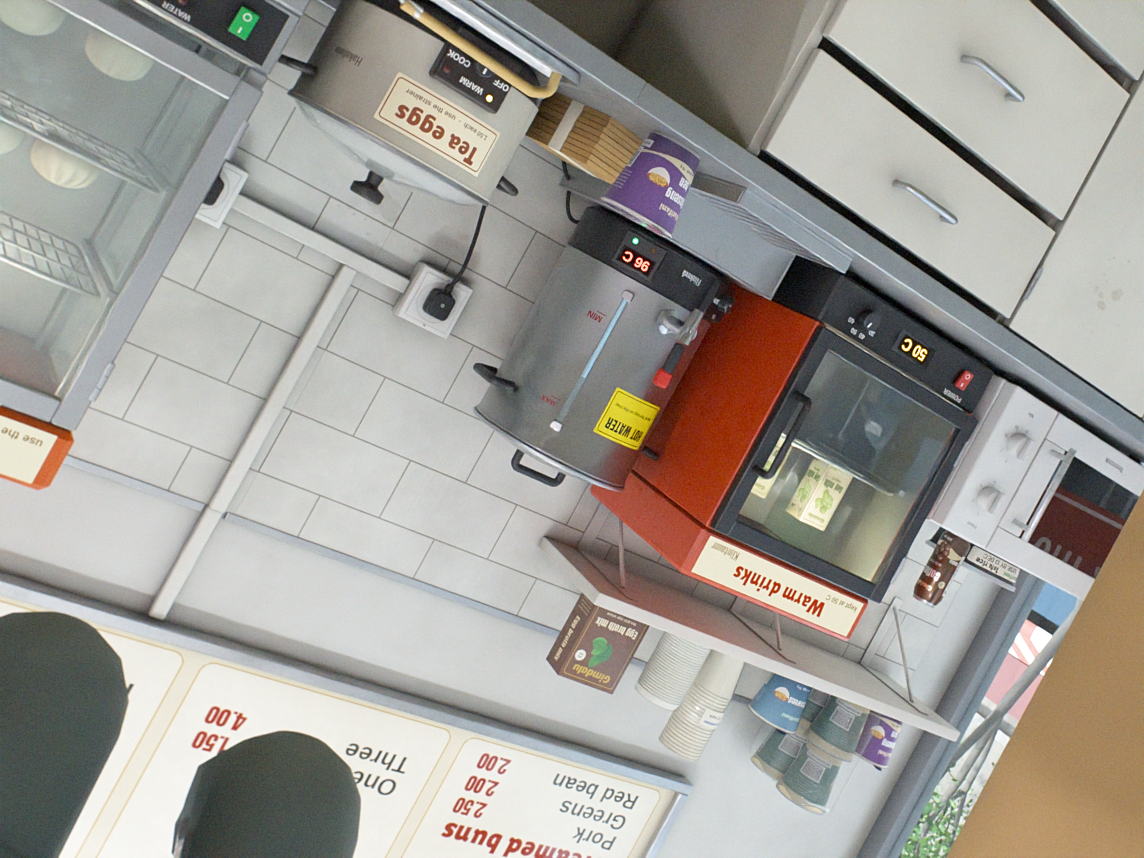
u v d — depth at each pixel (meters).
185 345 1.827
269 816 0.109
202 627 1.947
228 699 1.977
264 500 1.939
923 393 2.025
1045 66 1.817
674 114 1.544
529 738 2.253
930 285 1.808
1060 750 0.233
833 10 1.643
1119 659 0.232
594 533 2.240
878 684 2.526
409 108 1.542
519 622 2.211
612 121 1.723
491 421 1.885
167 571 1.900
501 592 2.181
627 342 1.866
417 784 2.180
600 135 1.717
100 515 1.833
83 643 0.110
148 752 1.936
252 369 1.882
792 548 1.972
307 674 2.017
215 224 1.774
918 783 2.751
